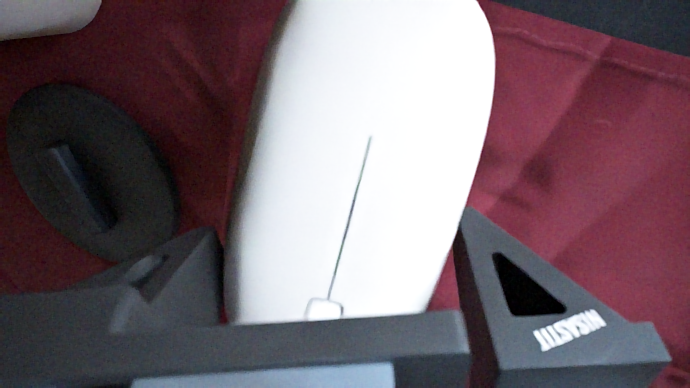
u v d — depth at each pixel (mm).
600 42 145
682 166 155
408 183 105
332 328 74
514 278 113
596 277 184
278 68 106
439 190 107
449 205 110
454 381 77
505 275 115
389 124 103
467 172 111
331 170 104
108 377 73
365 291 111
